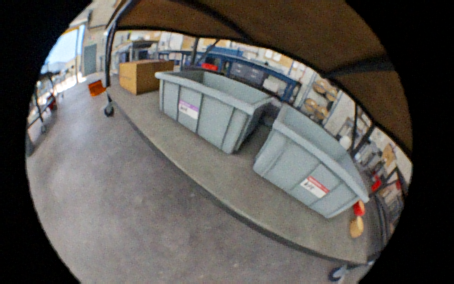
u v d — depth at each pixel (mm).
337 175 180
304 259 322
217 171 303
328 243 162
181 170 292
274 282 240
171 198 505
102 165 474
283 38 448
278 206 258
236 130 299
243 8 247
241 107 246
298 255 350
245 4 208
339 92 2146
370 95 218
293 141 225
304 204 273
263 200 265
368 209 600
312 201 251
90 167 422
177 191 541
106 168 475
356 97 454
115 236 263
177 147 329
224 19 403
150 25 502
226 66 4083
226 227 462
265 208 249
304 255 344
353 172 220
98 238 204
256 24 395
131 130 758
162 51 2696
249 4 201
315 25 146
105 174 448
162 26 589
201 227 439
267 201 265
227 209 257
